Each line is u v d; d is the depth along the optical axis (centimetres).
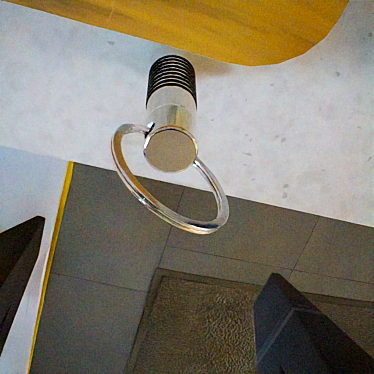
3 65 17.4
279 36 12.5
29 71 17.5
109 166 19.6
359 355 8.8
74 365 156.3
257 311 11.4
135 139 19.0
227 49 12.7
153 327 146.1
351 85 18.0
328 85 18.0
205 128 18.8
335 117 18.7
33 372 158.5
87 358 154.4
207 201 125.1
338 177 20.0
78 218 127.1
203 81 17.9
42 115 18.4
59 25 16.7
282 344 10.0
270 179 20.0
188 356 153.2
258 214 127.3
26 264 9.7
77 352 153.0
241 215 127.4
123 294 140.3
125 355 153.7
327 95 18.2
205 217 127.5
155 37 12.5
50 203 44.3
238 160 19.5
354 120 18.7
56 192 43.7
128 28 12.4
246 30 12.4
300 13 12.2
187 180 20.0
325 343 9.0
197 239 130.9
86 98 18.1
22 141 19.0
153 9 12.1
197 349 151.5
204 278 137.2
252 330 147.6
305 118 18.7
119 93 18.1
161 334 147.6
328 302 142.8
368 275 138.7
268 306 10.9
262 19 12.3
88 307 142.9
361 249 133.8
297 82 18.0
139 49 17.3
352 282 139.9
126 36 17.0
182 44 12.6
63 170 42.6
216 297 140.5
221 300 141.1
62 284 138.3
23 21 16.6
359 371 8.4
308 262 135.6
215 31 12.4
